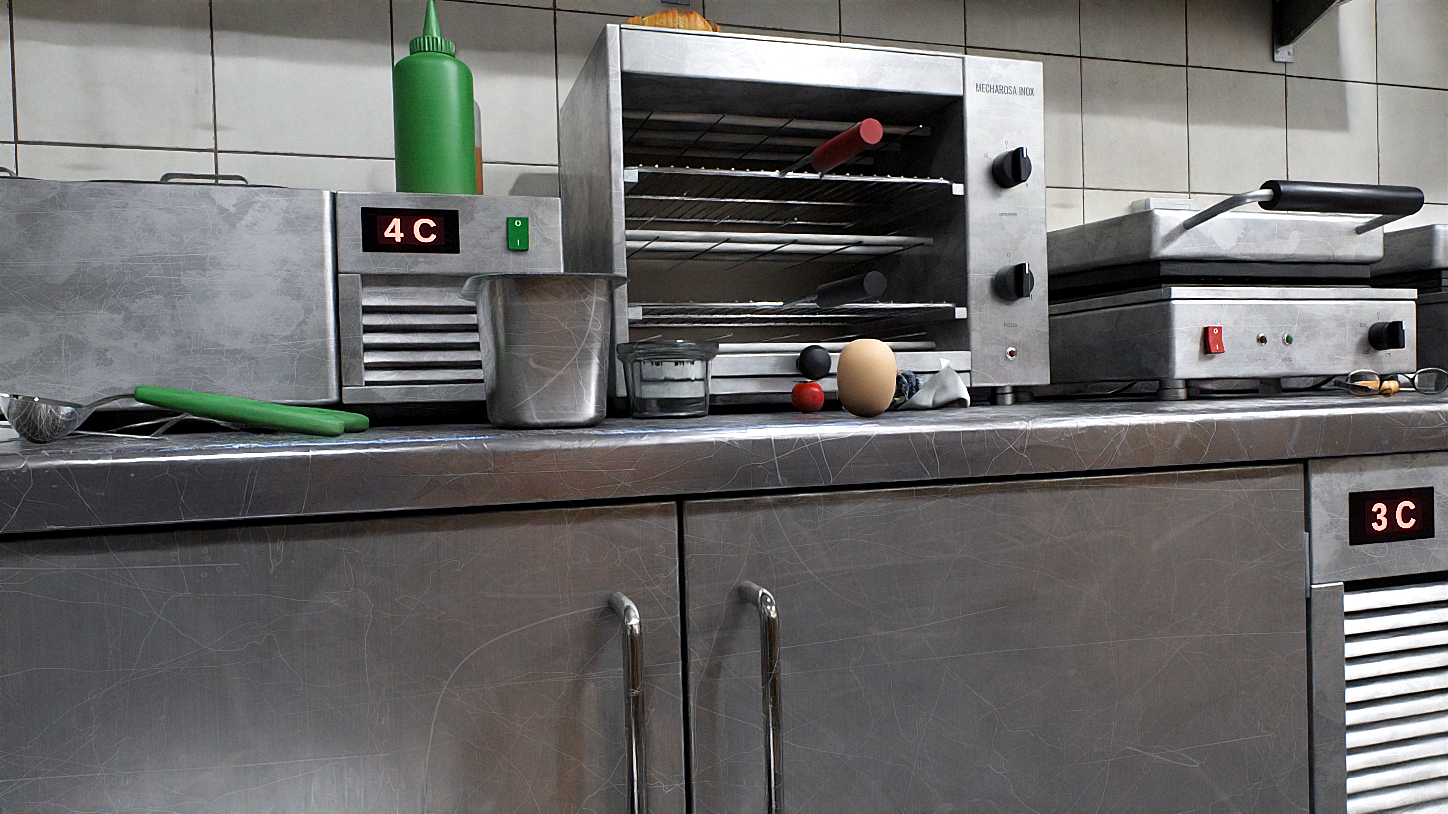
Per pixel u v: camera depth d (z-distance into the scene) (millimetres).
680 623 614
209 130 1153
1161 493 721
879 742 654
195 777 532
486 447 565
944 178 1083
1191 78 1575
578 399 651
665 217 1219
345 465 542
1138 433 700
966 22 1452
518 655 583
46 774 511
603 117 948
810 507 638
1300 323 1065
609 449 586
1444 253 1181
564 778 592
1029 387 1310
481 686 577
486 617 577
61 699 513
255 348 813
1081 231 1152
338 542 553
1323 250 1112
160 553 526
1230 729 742
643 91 993
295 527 546
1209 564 735
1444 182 1741
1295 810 762
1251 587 747
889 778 657
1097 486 704
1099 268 1138
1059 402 1164
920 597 663
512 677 582
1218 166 1592
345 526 554
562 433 584
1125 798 714
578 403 652
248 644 539
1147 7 1548
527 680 585
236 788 538
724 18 1341
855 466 634
